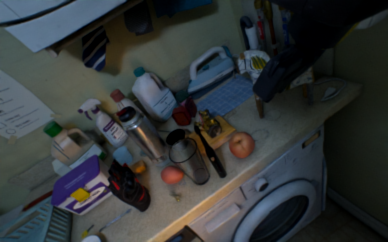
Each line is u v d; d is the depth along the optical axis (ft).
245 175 2.023
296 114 2.223
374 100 2.173
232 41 3.640
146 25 2.482
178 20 3.088
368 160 2.739
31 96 2.744
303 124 2.094
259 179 2.283
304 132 2.105
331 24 0.786
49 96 2.839
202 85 3.302
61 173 2.965
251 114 2.503
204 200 1.949
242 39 3.629
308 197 2.904
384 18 1.790
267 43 3.019
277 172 2.402
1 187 3.198
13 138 2.907
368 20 1.735
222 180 2.018
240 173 1.994
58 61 2.689
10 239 2.470
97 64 2.502
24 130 2.907
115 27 2.783
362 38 1.933
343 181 3.478
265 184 2.266
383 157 2.548
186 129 2.810
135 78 3.232
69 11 1.681
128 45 2.963
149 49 3.112
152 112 3.050
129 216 2.165
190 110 2.802
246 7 2.938
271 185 2.521
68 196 2.160
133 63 3.112
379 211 3.300
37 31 1.666
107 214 2.306
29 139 2.998
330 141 3.143
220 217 2.256
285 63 1.084
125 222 2.130
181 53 3.352
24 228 2.471
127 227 2.076
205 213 2.185
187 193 2.076
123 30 2.843
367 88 2.149
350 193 3.534
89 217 2.383
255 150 2.110
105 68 2.980
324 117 2.137
